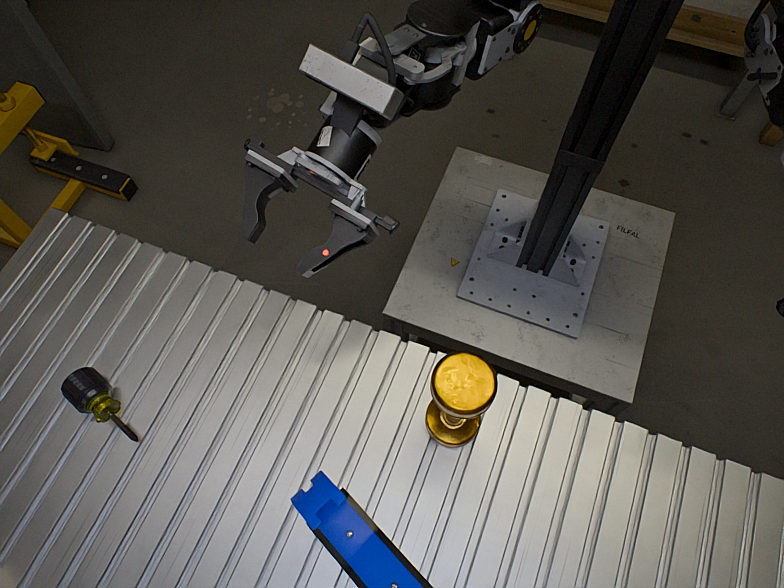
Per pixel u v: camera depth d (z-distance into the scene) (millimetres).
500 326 1031
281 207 1712
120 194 1704
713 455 605
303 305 684
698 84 1904
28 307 688
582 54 1968
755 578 555
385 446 612
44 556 581
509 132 1825
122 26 2051
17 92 1443
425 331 1040
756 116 1843
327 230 1676
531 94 1893
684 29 1724
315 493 485
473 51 627
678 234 1658
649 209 1134
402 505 586
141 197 1733
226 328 672
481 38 620
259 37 2020
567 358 1003
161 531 578
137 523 593
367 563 541
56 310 685
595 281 1067
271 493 593
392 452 621
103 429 623
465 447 623
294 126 1845
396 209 1705
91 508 588
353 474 600
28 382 647
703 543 579
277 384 643
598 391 978
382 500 589
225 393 639
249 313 682
